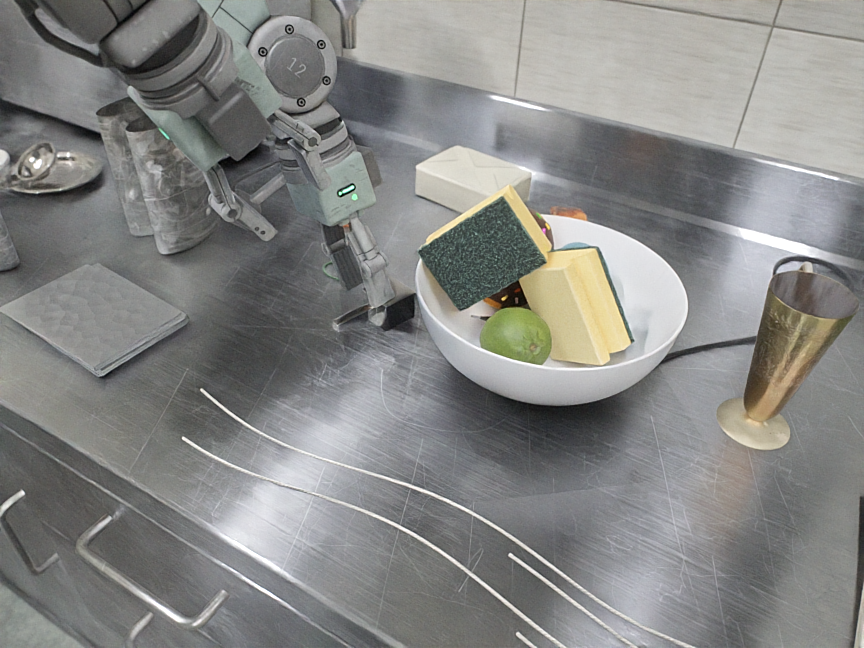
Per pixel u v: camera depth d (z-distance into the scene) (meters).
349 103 1.084
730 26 0.777
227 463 0.550
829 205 0.802
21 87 1.065
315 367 0.647
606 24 0.845
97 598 0.808
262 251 0.802
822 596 0.478
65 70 0.984
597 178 0.934
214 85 0.407
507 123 0.960
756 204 0.844
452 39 0.961
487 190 0.848
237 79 0.423
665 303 0.624
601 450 0.578
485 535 0.508
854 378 0.661
